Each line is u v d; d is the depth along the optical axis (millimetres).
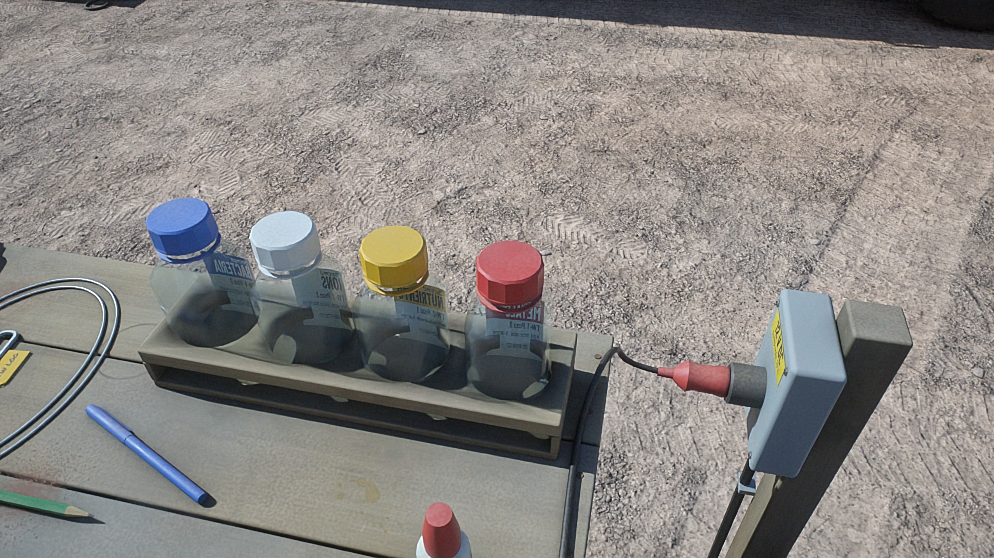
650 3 2831
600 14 2746
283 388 554
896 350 520
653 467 1191
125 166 1936
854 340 523
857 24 2644
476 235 1685
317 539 467
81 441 527
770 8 2776
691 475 1179
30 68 2422
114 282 665
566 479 499
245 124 2109
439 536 379
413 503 485
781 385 546
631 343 1411
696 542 1089
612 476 1180
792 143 1993
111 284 663
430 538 382
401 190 1834
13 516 482
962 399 1294
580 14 2748
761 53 2454
